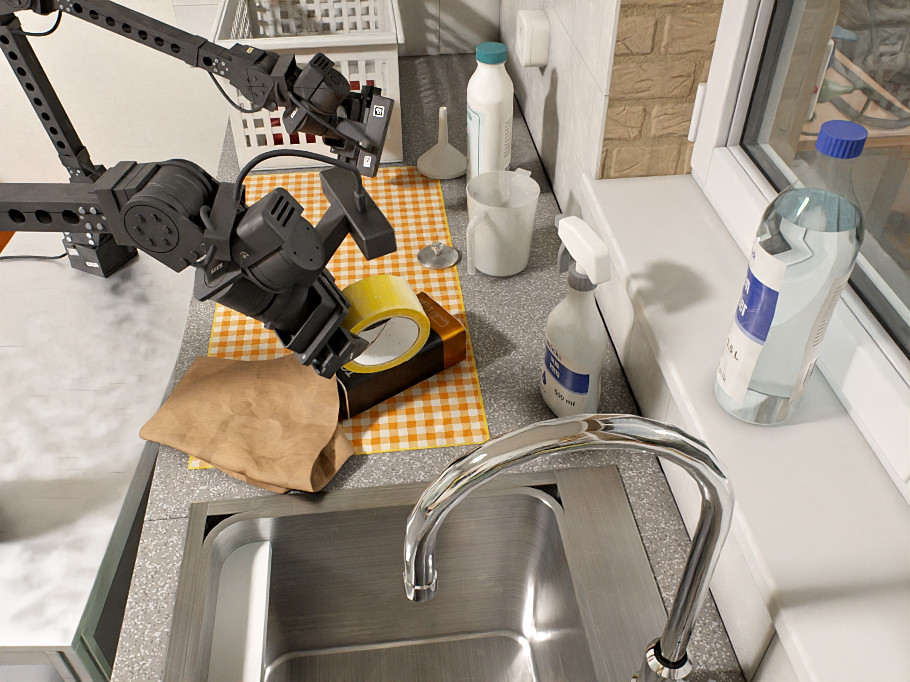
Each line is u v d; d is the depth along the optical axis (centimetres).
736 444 82.3
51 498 120.3
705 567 62.5
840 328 81.3
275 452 101.1
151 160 208.1
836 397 87.2
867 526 74.7
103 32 186.4
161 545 92.3
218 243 69.0
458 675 110.6
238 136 150.7
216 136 205.8
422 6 189.8
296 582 103.2
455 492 53.2
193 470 100.5
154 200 68.3
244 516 94.9
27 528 116.3
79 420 132.1
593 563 89.9
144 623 85.1
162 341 146.6
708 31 108.6
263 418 104.6
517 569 106.4
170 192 69.7
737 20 98.5
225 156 160.2
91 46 188.1
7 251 168.0
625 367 112.8
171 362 142.4
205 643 85.3
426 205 146.1
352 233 75.2
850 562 71.9
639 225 112.3
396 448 103.0
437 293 126.8
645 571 89.2
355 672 111.0
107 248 159.3
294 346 78.5
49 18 183.1
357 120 135.6
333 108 129.1
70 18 183.6
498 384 111.7
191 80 195.8
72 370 141.0
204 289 74.6
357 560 101.7
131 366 141.7
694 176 121.0
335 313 78.2
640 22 106.7
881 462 80.0
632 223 112.7
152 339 147.0
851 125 67.2
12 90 192.7
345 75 145.4
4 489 121.6
